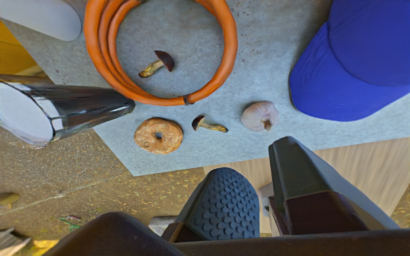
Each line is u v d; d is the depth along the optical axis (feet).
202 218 0.183
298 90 0.626
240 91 0.702
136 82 0.748
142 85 0.751
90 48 0.547
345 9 0.410
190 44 0.633
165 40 0.638
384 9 0.335
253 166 1.328
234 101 0.730
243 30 0.585
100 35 0.565
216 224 0.187
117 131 0.919
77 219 6.538
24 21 0.518
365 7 0.362
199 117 0.726
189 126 0.834
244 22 0.572
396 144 1.060
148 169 1.051
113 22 0.575
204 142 0.874
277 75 0.648
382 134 0.715
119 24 0.594
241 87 0.693
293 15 0.544
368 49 0.399
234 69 0.659
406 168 1.142
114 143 0.971
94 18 0.508
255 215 0.242
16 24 0.686
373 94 0.523
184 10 0.578
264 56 0.619
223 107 0.753
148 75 0.685
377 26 0.356
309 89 0.593
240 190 0.269
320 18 0.538
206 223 0.181
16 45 2.237
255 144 0.835
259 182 1.414
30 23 0.533
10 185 6.021
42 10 0.521
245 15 0.562
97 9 0.496
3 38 2.022
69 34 0.642
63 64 0.751
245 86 0.688
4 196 6.058
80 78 0.777
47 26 0.567
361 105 0.571
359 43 0.405
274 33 0.577
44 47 0.721
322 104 0.606
